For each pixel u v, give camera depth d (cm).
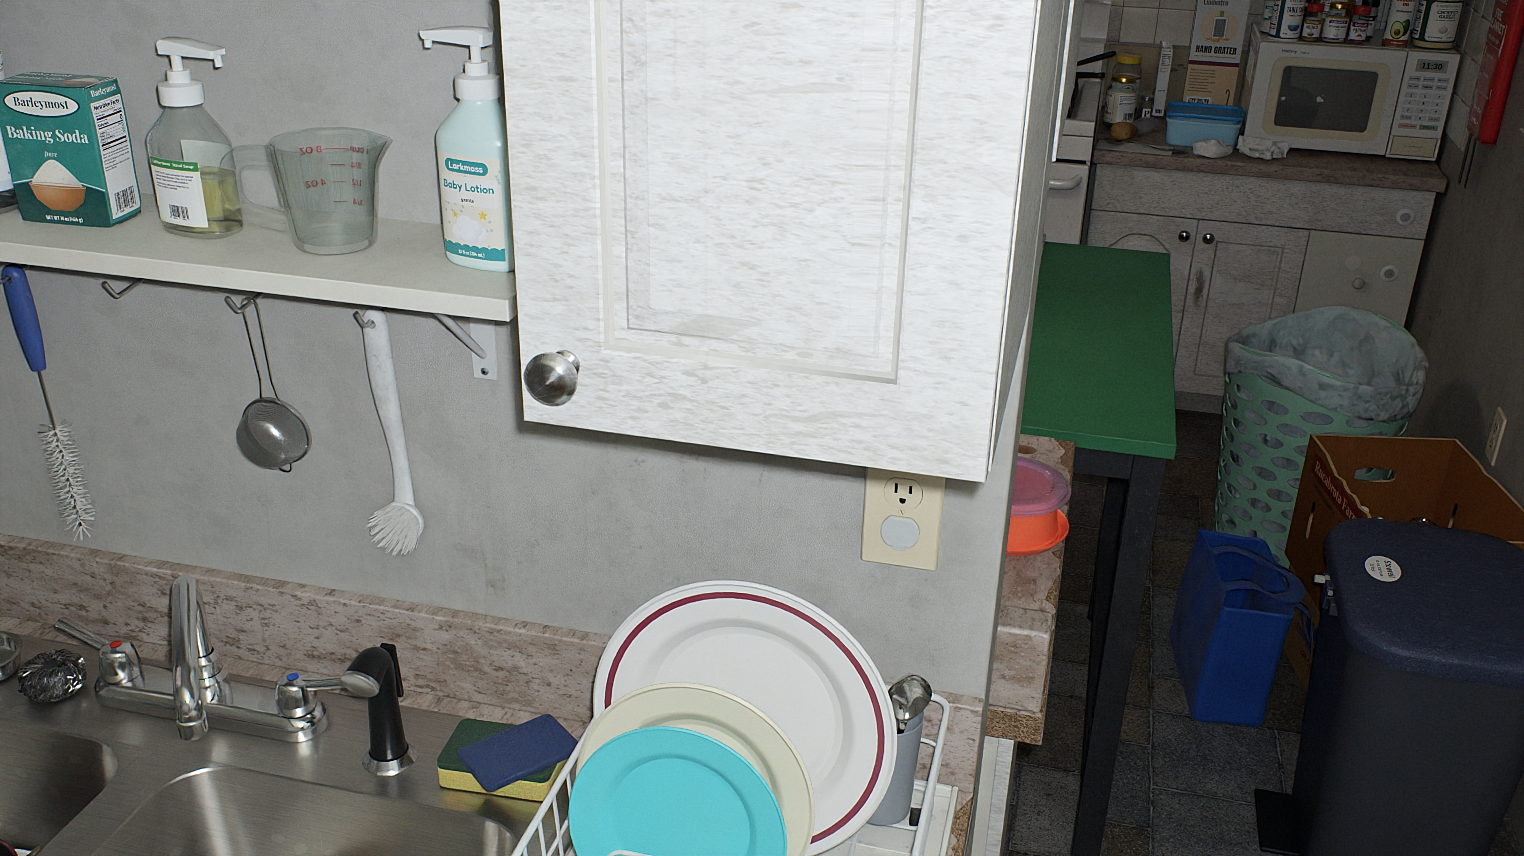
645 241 82.4
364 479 135.7
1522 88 319.6
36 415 142.8
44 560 148.8
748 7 75.0
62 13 122.1
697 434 87.0
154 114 124.1
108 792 128.2
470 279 108.7
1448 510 299.6
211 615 146.0
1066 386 224.1
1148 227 400.8
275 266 110.5
